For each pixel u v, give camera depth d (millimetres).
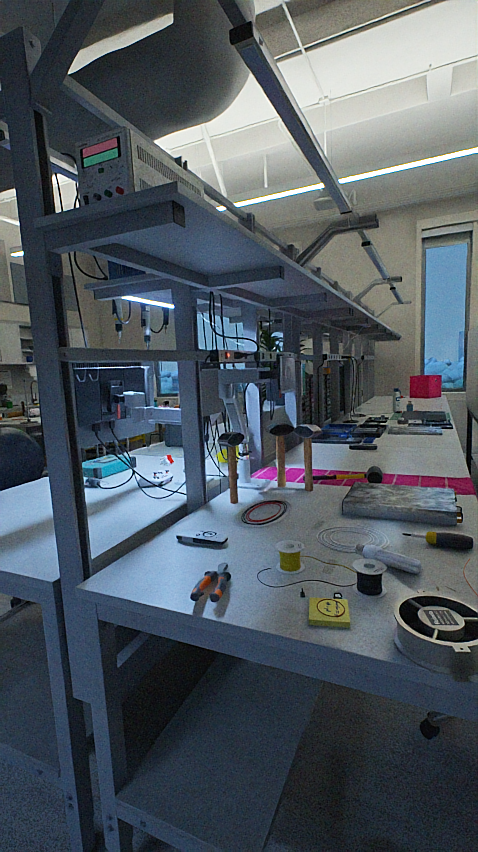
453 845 1143
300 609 843
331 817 1225
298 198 6199
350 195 5738
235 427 1574
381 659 692
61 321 951
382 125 4299
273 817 965
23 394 6567
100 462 2048
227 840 921
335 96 3797
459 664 650
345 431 2864
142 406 1415
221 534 1179
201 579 937
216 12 2779
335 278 6147
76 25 792
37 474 2384
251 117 4052
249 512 1410
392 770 1356
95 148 812
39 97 849
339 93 3757
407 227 5665
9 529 1366
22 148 874
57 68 828
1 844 1198
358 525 1255
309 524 1287
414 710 1582
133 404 1402
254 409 2010
